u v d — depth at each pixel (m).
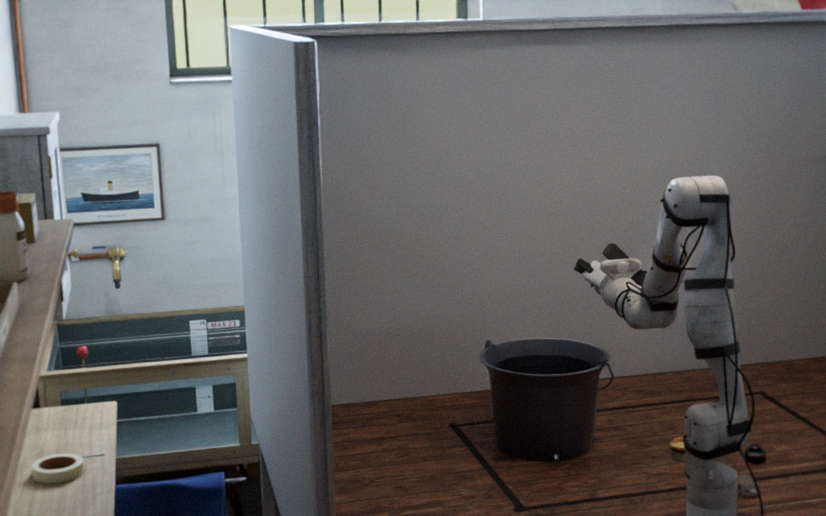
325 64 3.066
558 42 3.196
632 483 2.698
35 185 2.611
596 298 3.379
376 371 3.274
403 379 3.297
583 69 3.228
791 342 3.556
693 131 3.340
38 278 1.642
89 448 2.717
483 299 3.301
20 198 1.912
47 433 2.819
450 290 3.274
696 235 3.410
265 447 2.832
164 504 3.281
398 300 3.245
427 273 3.248
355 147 3.130
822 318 3.563
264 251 2.506
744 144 3.385
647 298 2.413
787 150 3.420
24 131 2.575
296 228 1.947
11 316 1.407
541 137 3.241
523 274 3.313
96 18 3.582
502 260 3.290
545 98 3.221
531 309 3.341
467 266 3.270
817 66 3.386
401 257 3.222
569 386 2.781
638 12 3.972
